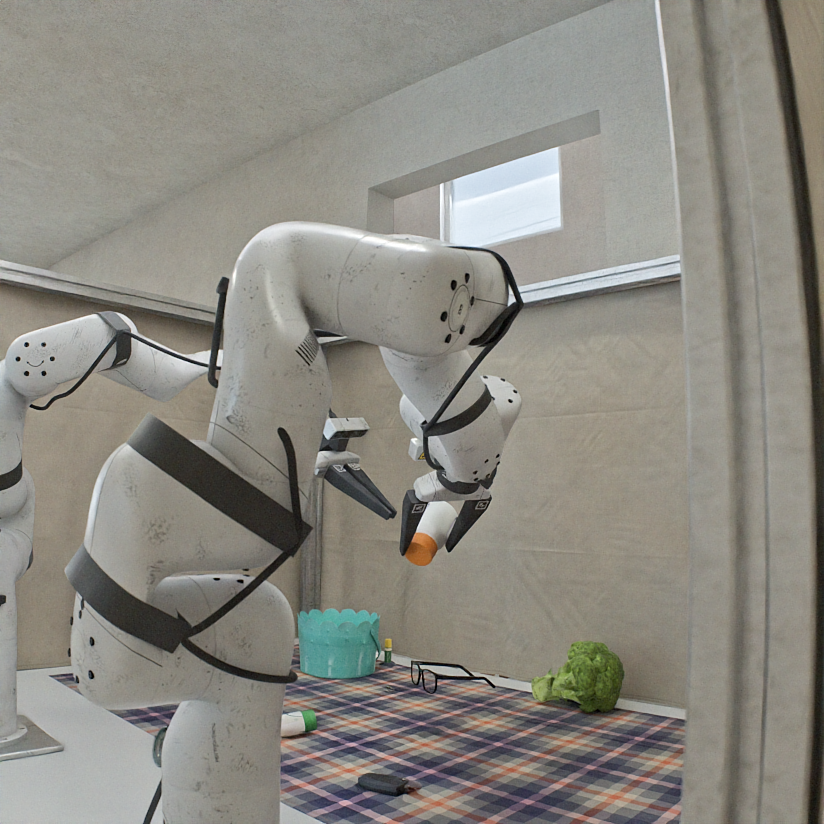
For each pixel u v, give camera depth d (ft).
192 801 1.651
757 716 0.680
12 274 4.695
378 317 1.729
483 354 2.266
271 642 1.774
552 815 2.709
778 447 0.675
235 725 1.701
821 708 0.649
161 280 12.552
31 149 10.496
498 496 5.361
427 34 7.882
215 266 11.426
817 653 0.636
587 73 7.252
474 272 1.838
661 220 6.573
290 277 1.776
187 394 5.843
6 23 7.374
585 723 3.948
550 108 7.523
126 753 3.259
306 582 6.448
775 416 0.680
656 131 6.679
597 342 4.905
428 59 8.385
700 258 0.750
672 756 3.339
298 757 3.362
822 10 0.870
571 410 4.994
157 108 9.476
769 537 0.671
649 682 4.389
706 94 0.761
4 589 3.206
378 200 9.404
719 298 0.731
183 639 1.574
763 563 0.698
